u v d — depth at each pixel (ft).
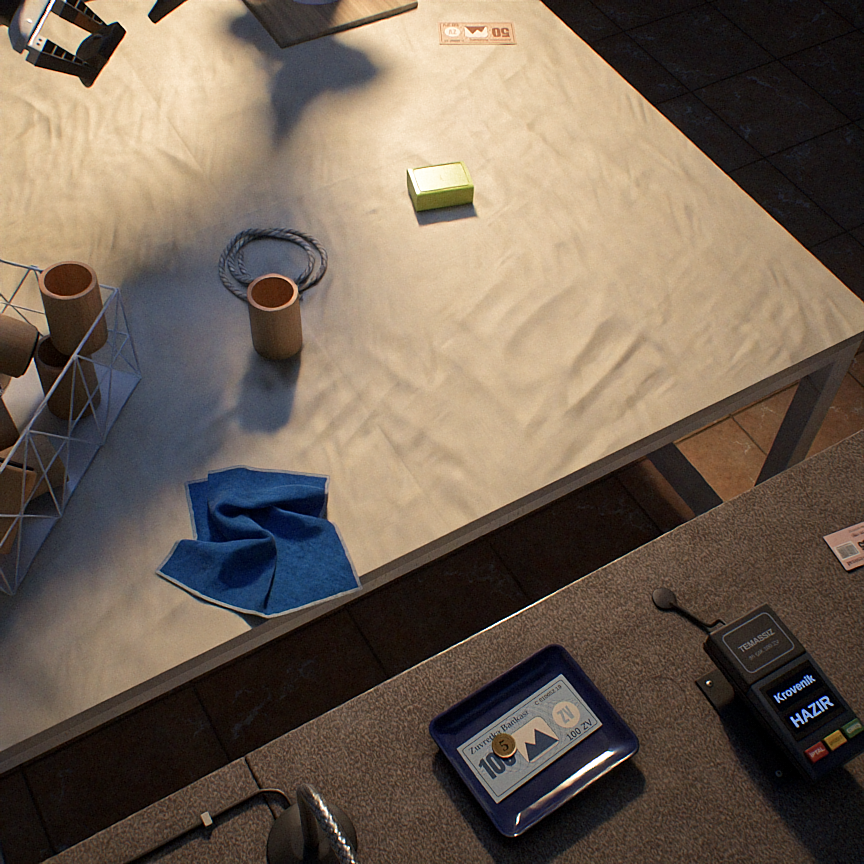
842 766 4.018
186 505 4.819
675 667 4.220
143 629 4.470
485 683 4.154
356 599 7.750
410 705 4.092
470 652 4.225
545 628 4.295
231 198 5.953
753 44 11.735
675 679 4.192
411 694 4.117
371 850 3.784
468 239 5.839
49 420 5.031
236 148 6.190
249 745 7.114
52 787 6.911
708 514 4.629
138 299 5.506
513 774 3.929
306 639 7.559
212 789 3.885
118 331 4.996
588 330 5.497
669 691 4.163
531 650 4.239
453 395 5.227
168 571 4.620
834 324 5.583
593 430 5.138
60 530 4.723
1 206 5.852
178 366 5.267
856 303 5.673
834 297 5.692
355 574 4.643
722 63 11.521
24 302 5.466
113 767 6.998
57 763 6.999
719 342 5.484
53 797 6.875
